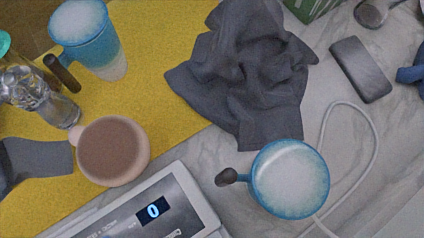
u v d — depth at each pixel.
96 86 0.451
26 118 0.433
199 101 0.423
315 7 0.437
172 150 0.418
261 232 0.379
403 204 0.332
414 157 0.409
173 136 0.422
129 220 0.316
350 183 0.400
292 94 0.429
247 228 0.381
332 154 0.415
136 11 0.500
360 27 0.495
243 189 0.399
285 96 0.422
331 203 0.391
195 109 0.419
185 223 0.315
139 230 0.312
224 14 0.344
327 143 0.421
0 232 0.372
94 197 0.393
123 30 0.487
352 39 0.467
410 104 0.443
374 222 0.326
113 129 0.321
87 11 0.322
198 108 0.419
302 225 0.382
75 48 0.325
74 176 0.402
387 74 0.462
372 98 0.429
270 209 0.255
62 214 0.383
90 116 0.433
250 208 0.390
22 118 0.433
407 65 0.468
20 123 0.430
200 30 0.486
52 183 0.398
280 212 0.253
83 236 0.309
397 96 0.448
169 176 0.332
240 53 0.434
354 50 0.459
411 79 0.432
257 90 0.404
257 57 0.436
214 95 0.428
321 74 0.461
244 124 0.392
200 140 0.423
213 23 0.433
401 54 0.476
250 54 0.437
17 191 0.393
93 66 0.377
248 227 0.382
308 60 0.444
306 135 0.426
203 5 0.505
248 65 0.406
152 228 0.313
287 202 0.254
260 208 0.390
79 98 0.444
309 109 0.440
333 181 0.402
